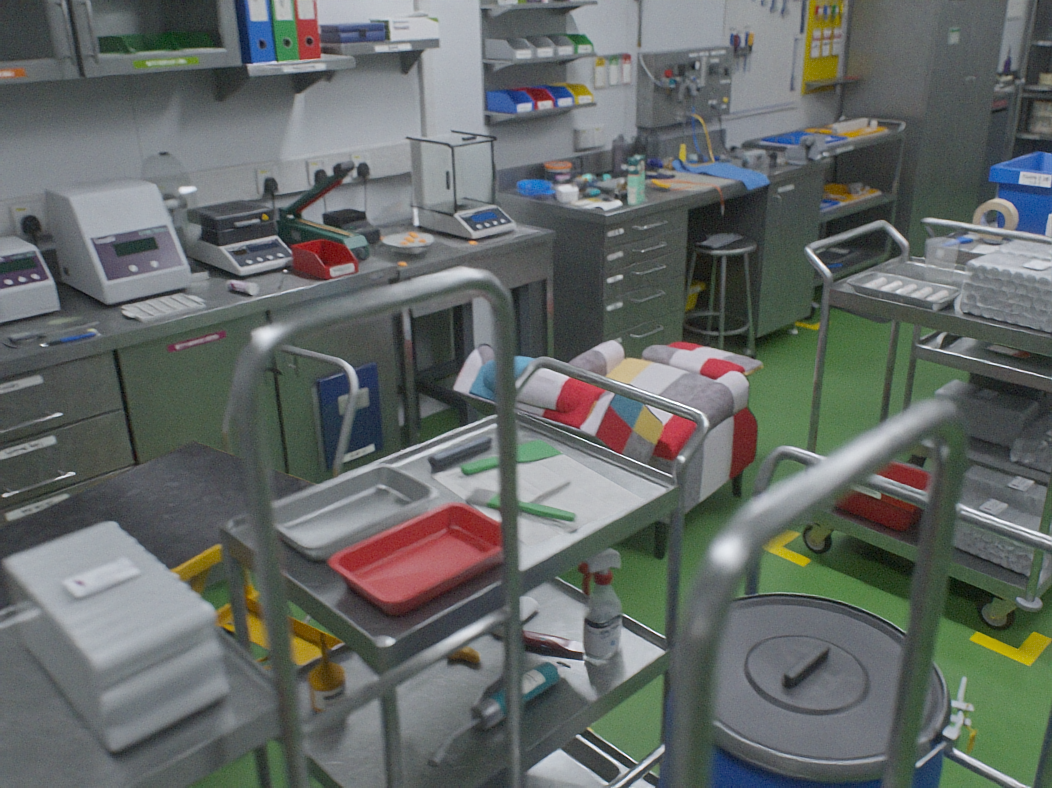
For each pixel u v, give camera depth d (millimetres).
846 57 5792
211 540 2037
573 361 3378
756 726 1289
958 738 1263
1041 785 1444
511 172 4083
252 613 2692
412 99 3736
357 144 3620
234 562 1633
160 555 1987
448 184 3411
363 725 1700
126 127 3028
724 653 1428
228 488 2244
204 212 3002
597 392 2704
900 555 2847
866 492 2923
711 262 4742
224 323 2734
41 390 2435
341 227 3372
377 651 1319
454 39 3798
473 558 1542
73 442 2526
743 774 1274
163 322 2582
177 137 3147
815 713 1307
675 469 1712
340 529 1631
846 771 1211
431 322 4101
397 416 3267
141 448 2661
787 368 4584
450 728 1690
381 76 3614
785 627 1482
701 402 3056
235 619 1673
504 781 1592
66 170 2940
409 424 3336
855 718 1300
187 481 2278
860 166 5825
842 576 3003
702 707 588
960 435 765
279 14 2961
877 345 4847
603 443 2665
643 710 2470
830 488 630
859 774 1210
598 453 1867
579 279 3871
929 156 5645
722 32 4926
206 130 3208
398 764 1395
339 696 1720
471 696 1764
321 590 1472
